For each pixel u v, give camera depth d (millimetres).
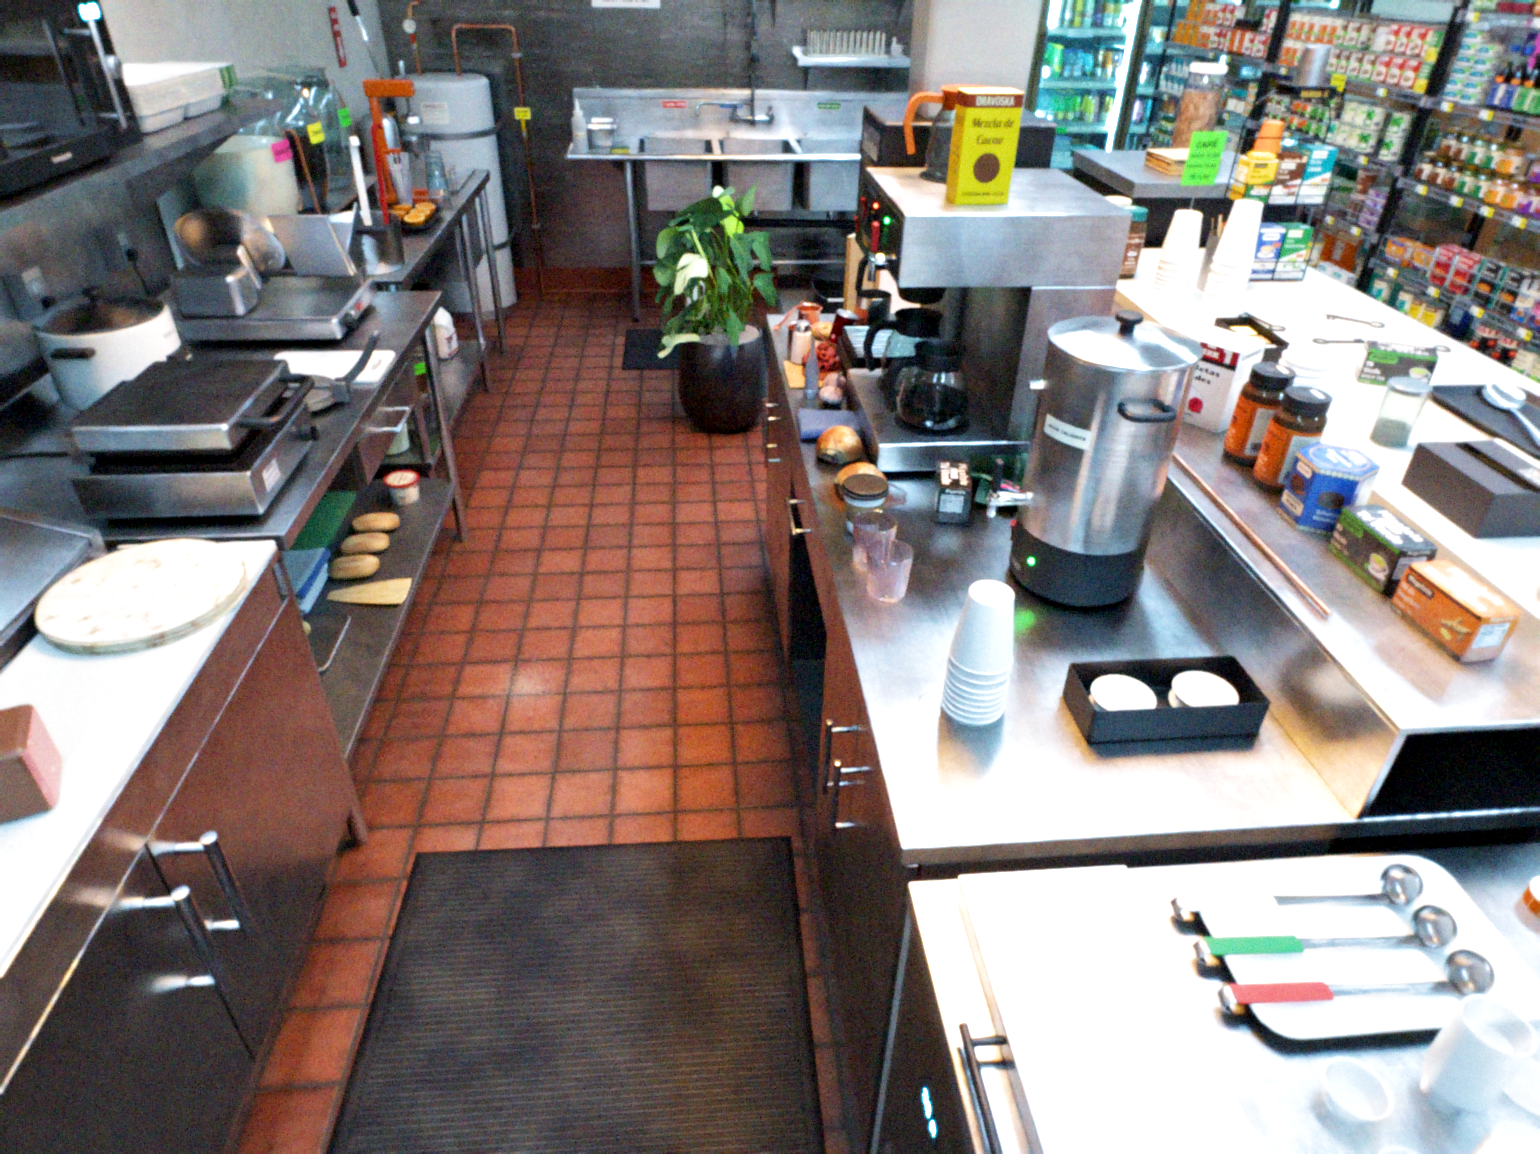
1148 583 1702
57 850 1153
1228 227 2293
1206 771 1314
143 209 2744
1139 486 1502
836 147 5511
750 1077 1854
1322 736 1304
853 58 5158
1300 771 1318
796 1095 1827
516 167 5546
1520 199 3422
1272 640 1410
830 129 5544
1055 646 1542
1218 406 1830
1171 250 2381
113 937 1235
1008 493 1613
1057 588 1619
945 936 1098
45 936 1105
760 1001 1987
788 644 2724
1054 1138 881
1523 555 1443
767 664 2929
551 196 5650
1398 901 1140
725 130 5495
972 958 1074
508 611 3130
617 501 3757
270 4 3707
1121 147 7337
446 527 3565
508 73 5281
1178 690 1393
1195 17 5532
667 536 3544
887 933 1352
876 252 1821
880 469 2010
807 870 2282
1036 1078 927
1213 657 1432
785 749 2622
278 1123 1773
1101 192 3074
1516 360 3460
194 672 1453
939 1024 1026
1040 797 1267
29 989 1076
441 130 4944
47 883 1113
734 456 4106
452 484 3324
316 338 2608
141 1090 1285
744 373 4084
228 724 1557
